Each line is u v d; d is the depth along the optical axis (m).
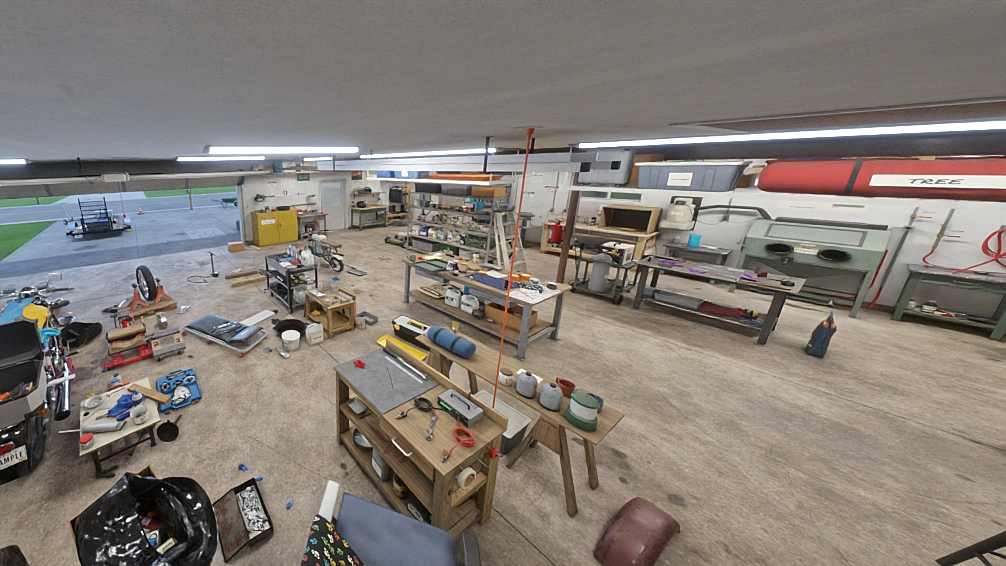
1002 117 1.385
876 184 2.010
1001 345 3.116
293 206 8.154
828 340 2.978
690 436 2.204
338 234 8.712
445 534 1.371
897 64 0.498
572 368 2.944
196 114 0.798
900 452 2.048
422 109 0.813
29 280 5.697
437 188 6.204
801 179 2.236
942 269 3.451
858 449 2.076
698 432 2.234
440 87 0.572
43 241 8.807
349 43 0.350
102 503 1.438
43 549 1.646
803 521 1.681
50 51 0.350
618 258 4.291
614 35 0.347
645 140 2.565
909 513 1.705
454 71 0.471
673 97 0.736
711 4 0.280
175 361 3.209
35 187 5.502
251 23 0.294
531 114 0.960
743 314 3.437
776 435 2.194
